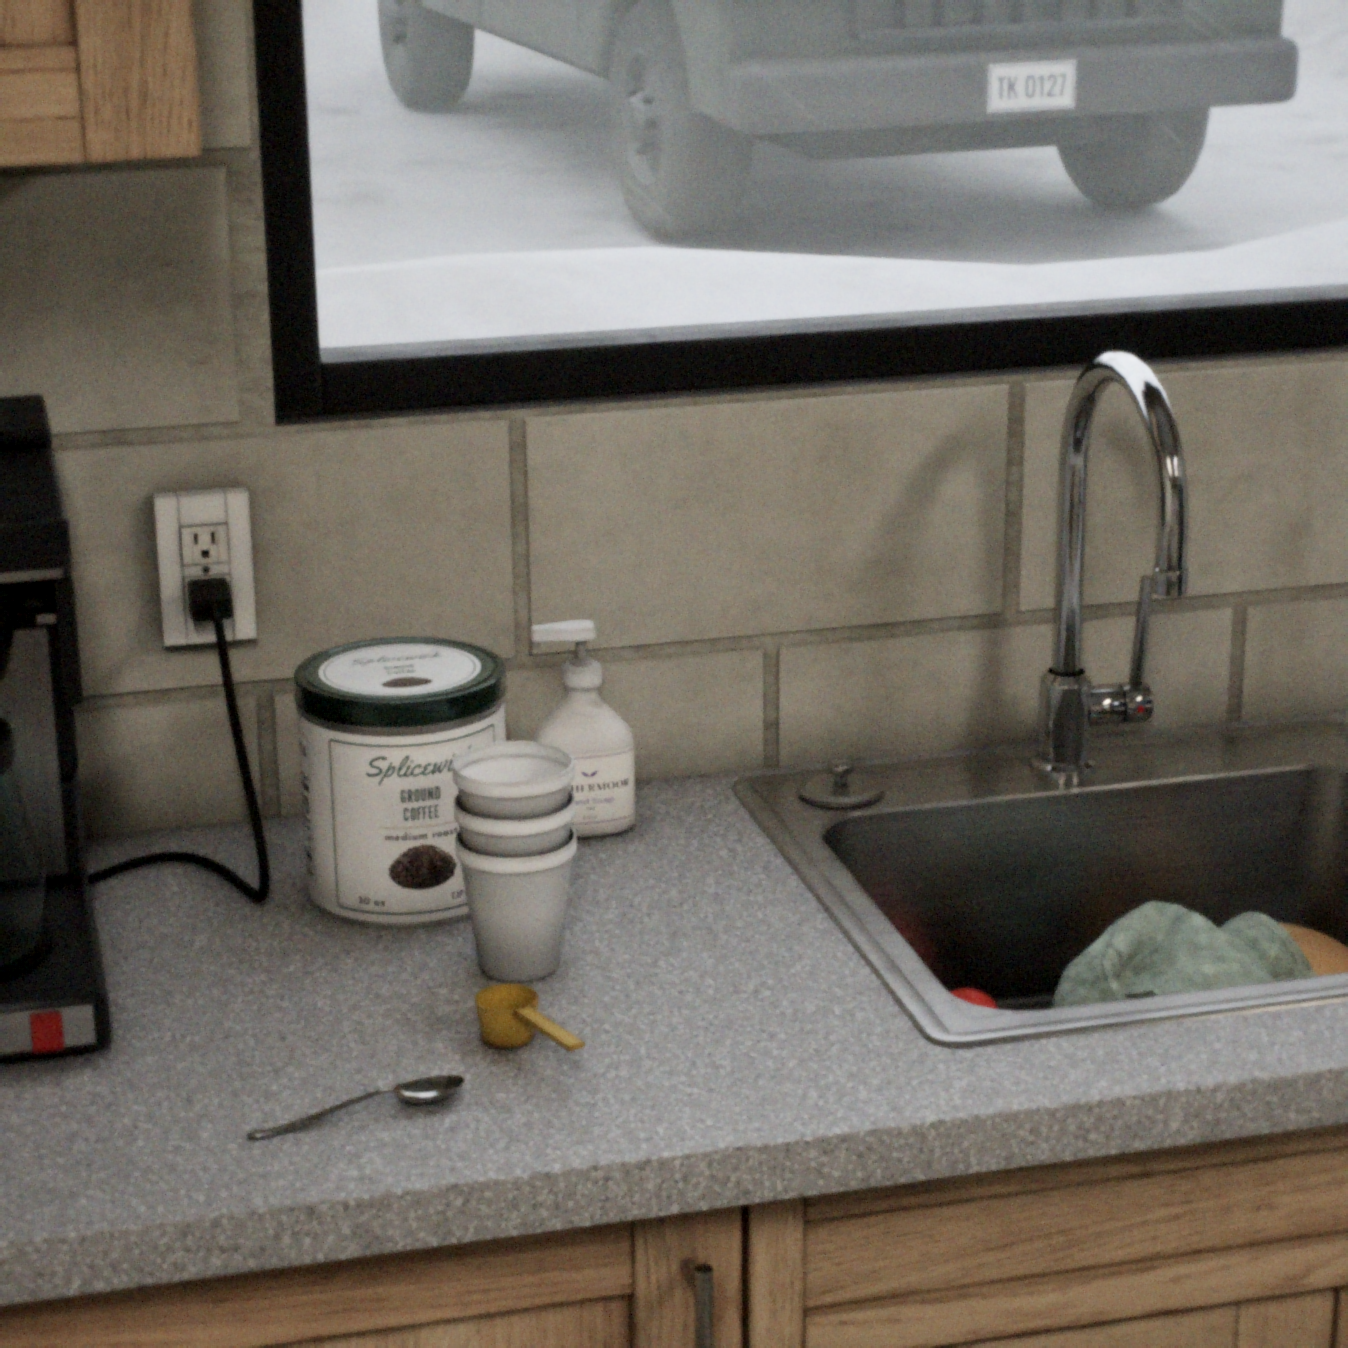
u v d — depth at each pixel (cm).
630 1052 186.3
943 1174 178.2
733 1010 192.1
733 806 227.4
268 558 220.0
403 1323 176.6
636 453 224.7
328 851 205.9
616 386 225.7
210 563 216.9
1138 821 231.5
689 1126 176.5
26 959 189.3
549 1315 179.9
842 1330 184.7
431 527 222.4
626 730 220.2
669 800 228.8
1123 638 240.3
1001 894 230.1
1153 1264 189.3
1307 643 244.8
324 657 209.9
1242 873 235.0
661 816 225.6
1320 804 234.7
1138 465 235.8
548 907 194.8
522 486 223.6
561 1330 180.4
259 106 212.4
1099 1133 180.1
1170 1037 187.5
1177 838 232.8
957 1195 183.7
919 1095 180.1
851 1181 176.7
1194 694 243.6
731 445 226.5
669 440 225.1
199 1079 183.3
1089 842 230.9
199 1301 172.7
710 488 227.1
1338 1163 191.2
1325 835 235.2
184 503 215.0
